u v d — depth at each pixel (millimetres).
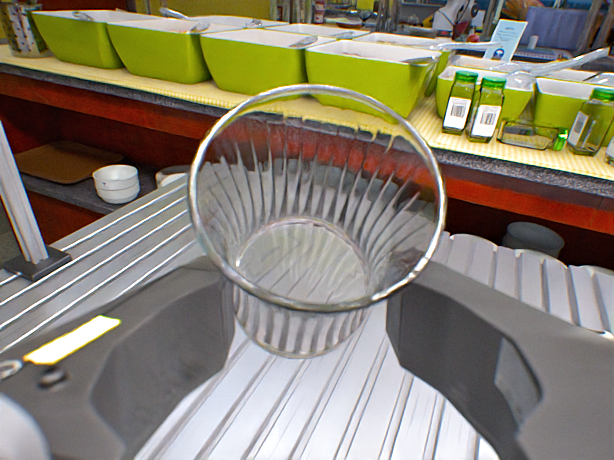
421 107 990
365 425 395
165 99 977
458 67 996
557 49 2772
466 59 1174
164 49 967
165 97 974
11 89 1226
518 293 606
